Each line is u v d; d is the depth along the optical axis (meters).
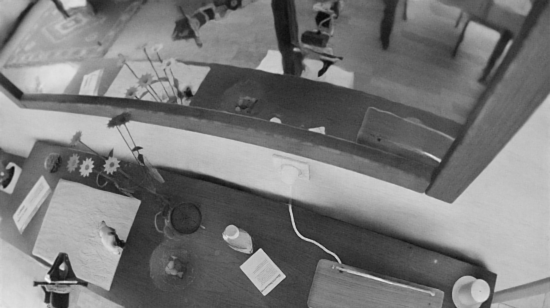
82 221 1.043
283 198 1.021
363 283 0.745
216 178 1.042
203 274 0.965
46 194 1.090
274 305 0.928
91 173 1.083
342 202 0.891
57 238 1.042
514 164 0.444
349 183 0.764
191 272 0.969
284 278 0.941
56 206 1.070
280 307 0.926
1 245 2.038
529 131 0.360
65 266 0.797
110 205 1.041
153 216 1.018
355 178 0.728
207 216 1.000
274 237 0.967
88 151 1.178
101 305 1.848
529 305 1.609
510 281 0.968
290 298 0.928
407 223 0.863
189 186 1.027
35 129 1.078
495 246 0.768
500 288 1.082
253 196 0.999
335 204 0.922
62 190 1.081
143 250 0.998
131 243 1.008
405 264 0.916
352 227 0.952
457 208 0.671
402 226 0.897
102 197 1.051
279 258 0.953
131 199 1.036
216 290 0.952
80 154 1.109
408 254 0.921
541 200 0.491
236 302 0.939
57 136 1.094
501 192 0.535
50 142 1.206
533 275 0.833
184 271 0.953
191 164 0.987
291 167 0.760
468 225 0.725
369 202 0.826
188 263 0.976
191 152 0.892
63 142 1.152
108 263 1.000
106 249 1.010
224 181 1.046
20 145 1.432
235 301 0.940
